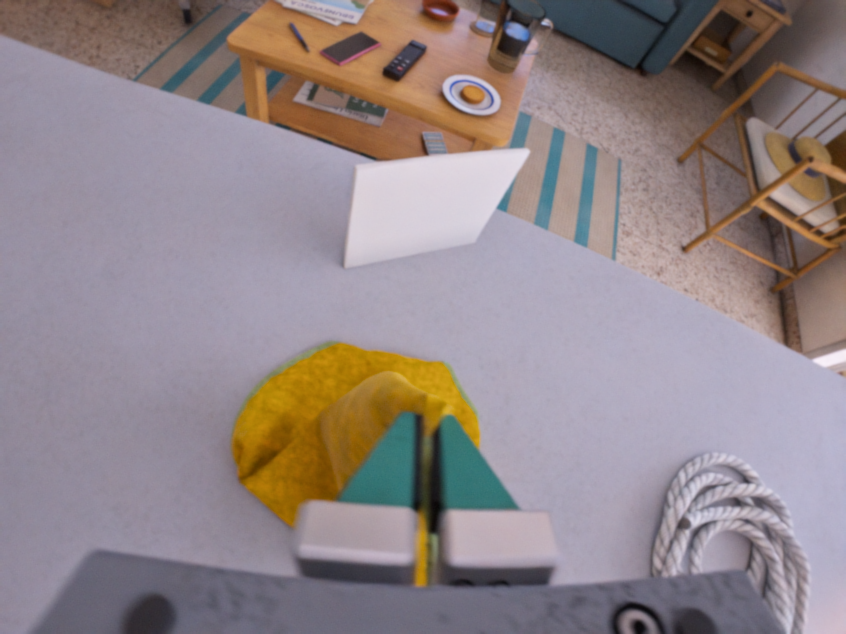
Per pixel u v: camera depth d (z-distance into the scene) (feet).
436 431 0.329
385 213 0.905
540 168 5.173
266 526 0.811
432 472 0.293
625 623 0.170
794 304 5.399
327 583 0.181
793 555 1.054
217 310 0.951
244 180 1.099
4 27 3.987
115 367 0.837
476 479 0.277
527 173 5.074
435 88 3.203
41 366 0.789
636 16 5.989
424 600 0.178
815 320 4.993
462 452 0.302
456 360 1.064
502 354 1.104
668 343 1.272
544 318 1.180
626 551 0.985
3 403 0.741
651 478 1.081
